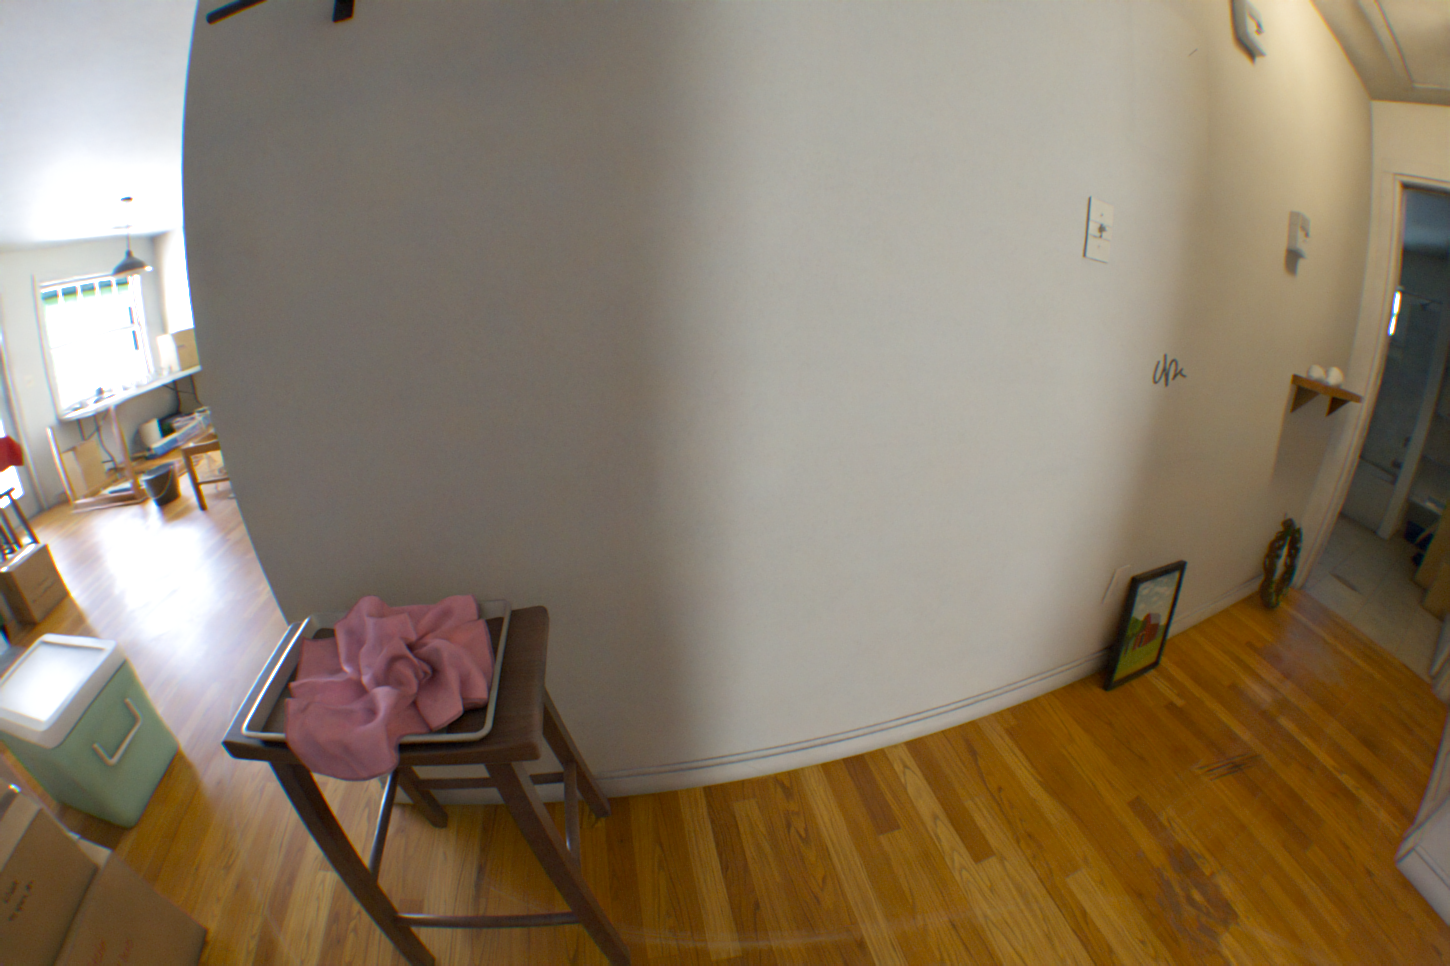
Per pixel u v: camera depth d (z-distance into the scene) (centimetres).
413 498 63.4
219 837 59.7
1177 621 140.7
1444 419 165.4
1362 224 95.5
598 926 58.4
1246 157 71.7
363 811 81.5
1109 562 111.0
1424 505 177.3
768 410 71.9
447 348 56.9
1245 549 142.2
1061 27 54.0
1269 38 57.2
